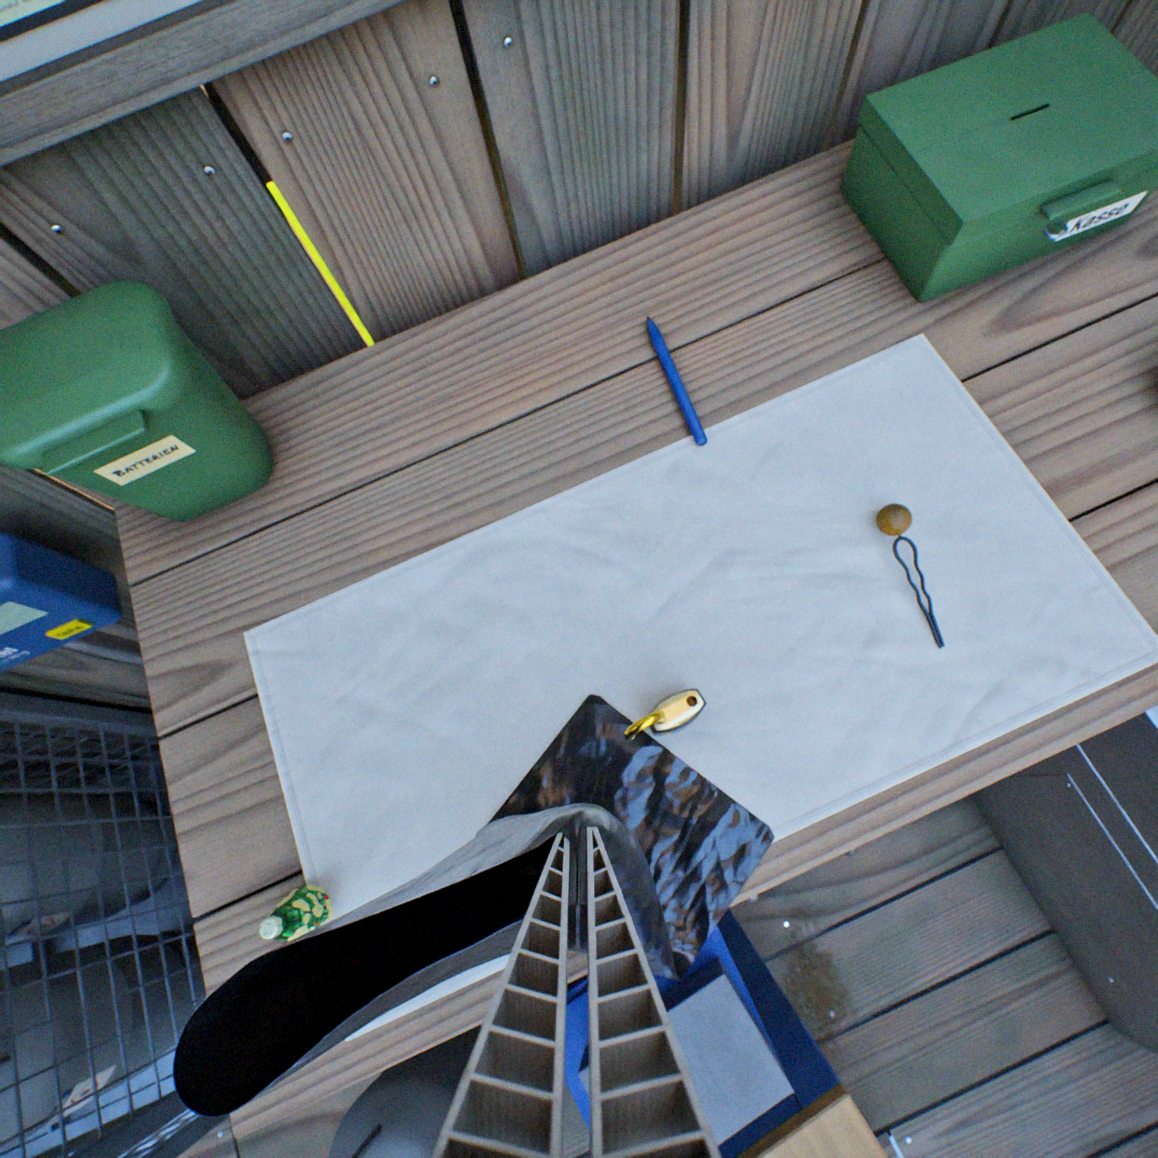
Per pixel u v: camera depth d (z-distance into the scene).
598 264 0.600
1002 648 0.454
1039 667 0.448
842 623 0.471
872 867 1.199
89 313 0.427
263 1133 1.165
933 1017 1.116
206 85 0.424
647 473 0.526
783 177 0.610
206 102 0.414
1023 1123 1.058
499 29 0.445
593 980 0.130
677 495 0.517
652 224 0.654
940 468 0.501
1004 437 0.504
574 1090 1.024
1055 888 1.068
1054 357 0.522
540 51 0.468
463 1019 0.417
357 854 0.455
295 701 0.496
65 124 0.372
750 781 0.444
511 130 0.510
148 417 0.425
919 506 0.493
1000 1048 1.092
